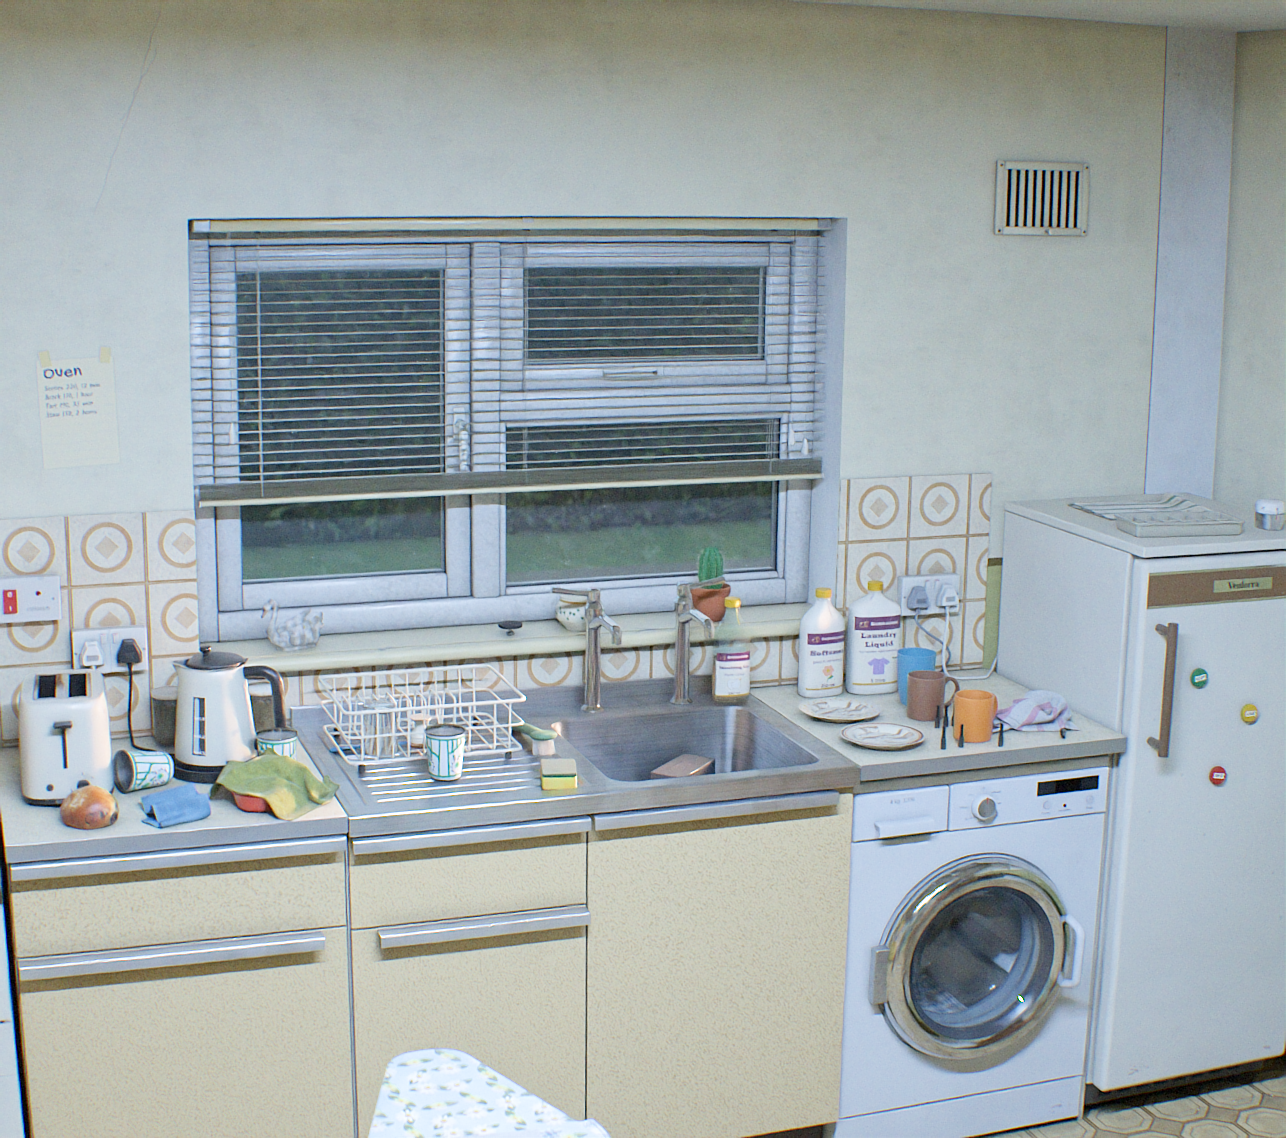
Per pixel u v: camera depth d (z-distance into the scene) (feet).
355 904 11.650
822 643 14.055
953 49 13.930
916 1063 13.362
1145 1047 13.826
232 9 12.174
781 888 12.629
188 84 12.178
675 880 12.353
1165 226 14.831
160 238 12.317
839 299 14.121
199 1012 11.447
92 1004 11.210
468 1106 8.080
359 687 13.356
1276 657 13.516
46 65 11.851
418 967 11.872
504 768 12.498
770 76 13.500
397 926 11.773
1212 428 15.348
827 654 14.090
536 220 13.297
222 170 12.364
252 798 11.395
